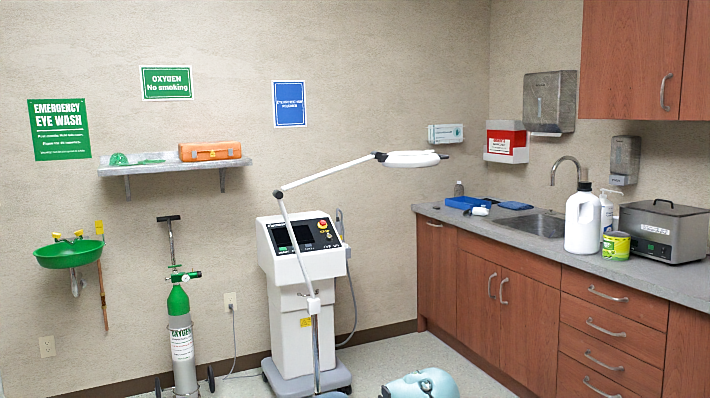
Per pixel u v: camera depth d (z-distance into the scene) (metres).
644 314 1.924
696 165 2.275
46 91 2.504
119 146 2.668
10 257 2.550
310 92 3.028
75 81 2.546
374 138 3.237
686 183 2.324
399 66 3.229
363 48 3.117
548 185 3.103
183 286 2.907
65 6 2.482
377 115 3.221
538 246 2.348
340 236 2.831
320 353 2.798
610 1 2.237
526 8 3.129
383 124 3.247
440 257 3.208
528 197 3.272
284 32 2.914
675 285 1.809
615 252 2.089
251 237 3.020
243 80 2.865
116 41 2.590
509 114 3.360
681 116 1.999
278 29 2.899
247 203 2.980
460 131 3.394
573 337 2.259
